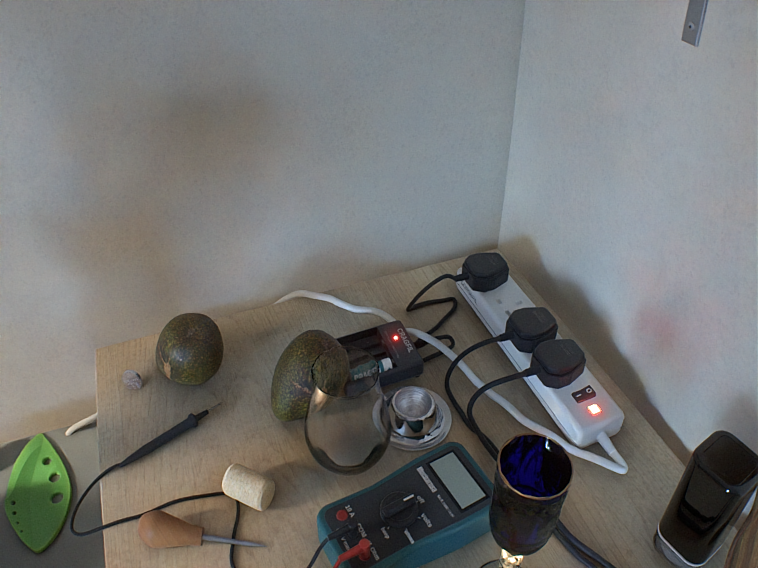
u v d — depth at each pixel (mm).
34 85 586
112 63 608
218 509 571
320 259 847
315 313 791
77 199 669
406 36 721
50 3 552
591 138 695
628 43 603
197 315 658
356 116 754
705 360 591
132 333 792
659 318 647
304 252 831
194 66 645
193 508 570
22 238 665
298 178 769
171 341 639
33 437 776
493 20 752
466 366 693
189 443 630
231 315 786
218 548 539
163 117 662
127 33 599
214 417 657
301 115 725
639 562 528
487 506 539
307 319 782
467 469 568
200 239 760
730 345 556
